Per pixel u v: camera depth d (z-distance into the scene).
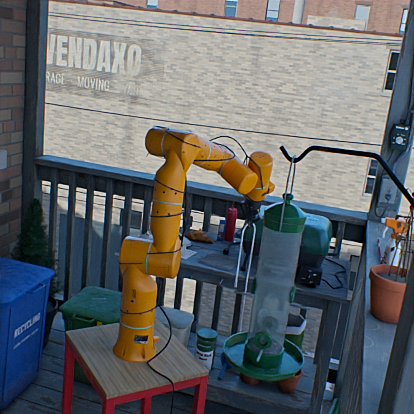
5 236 3.351
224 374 2.837
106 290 3.162
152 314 1.975
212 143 2.090
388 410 0.795
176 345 2.113
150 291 1.934
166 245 1.880
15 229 3.439
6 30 3.020
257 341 0.949
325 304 2.483
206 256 2.694
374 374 1.390
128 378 1.869
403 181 2.740
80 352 1.989
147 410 2.400
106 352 2.009
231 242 2.961
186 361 2.013
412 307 0.749
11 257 3.458
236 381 2.789
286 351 1.025
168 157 1.855
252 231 2.522
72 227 3.393
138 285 1.916
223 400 2.743
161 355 2.032
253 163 2.157
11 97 3.169
